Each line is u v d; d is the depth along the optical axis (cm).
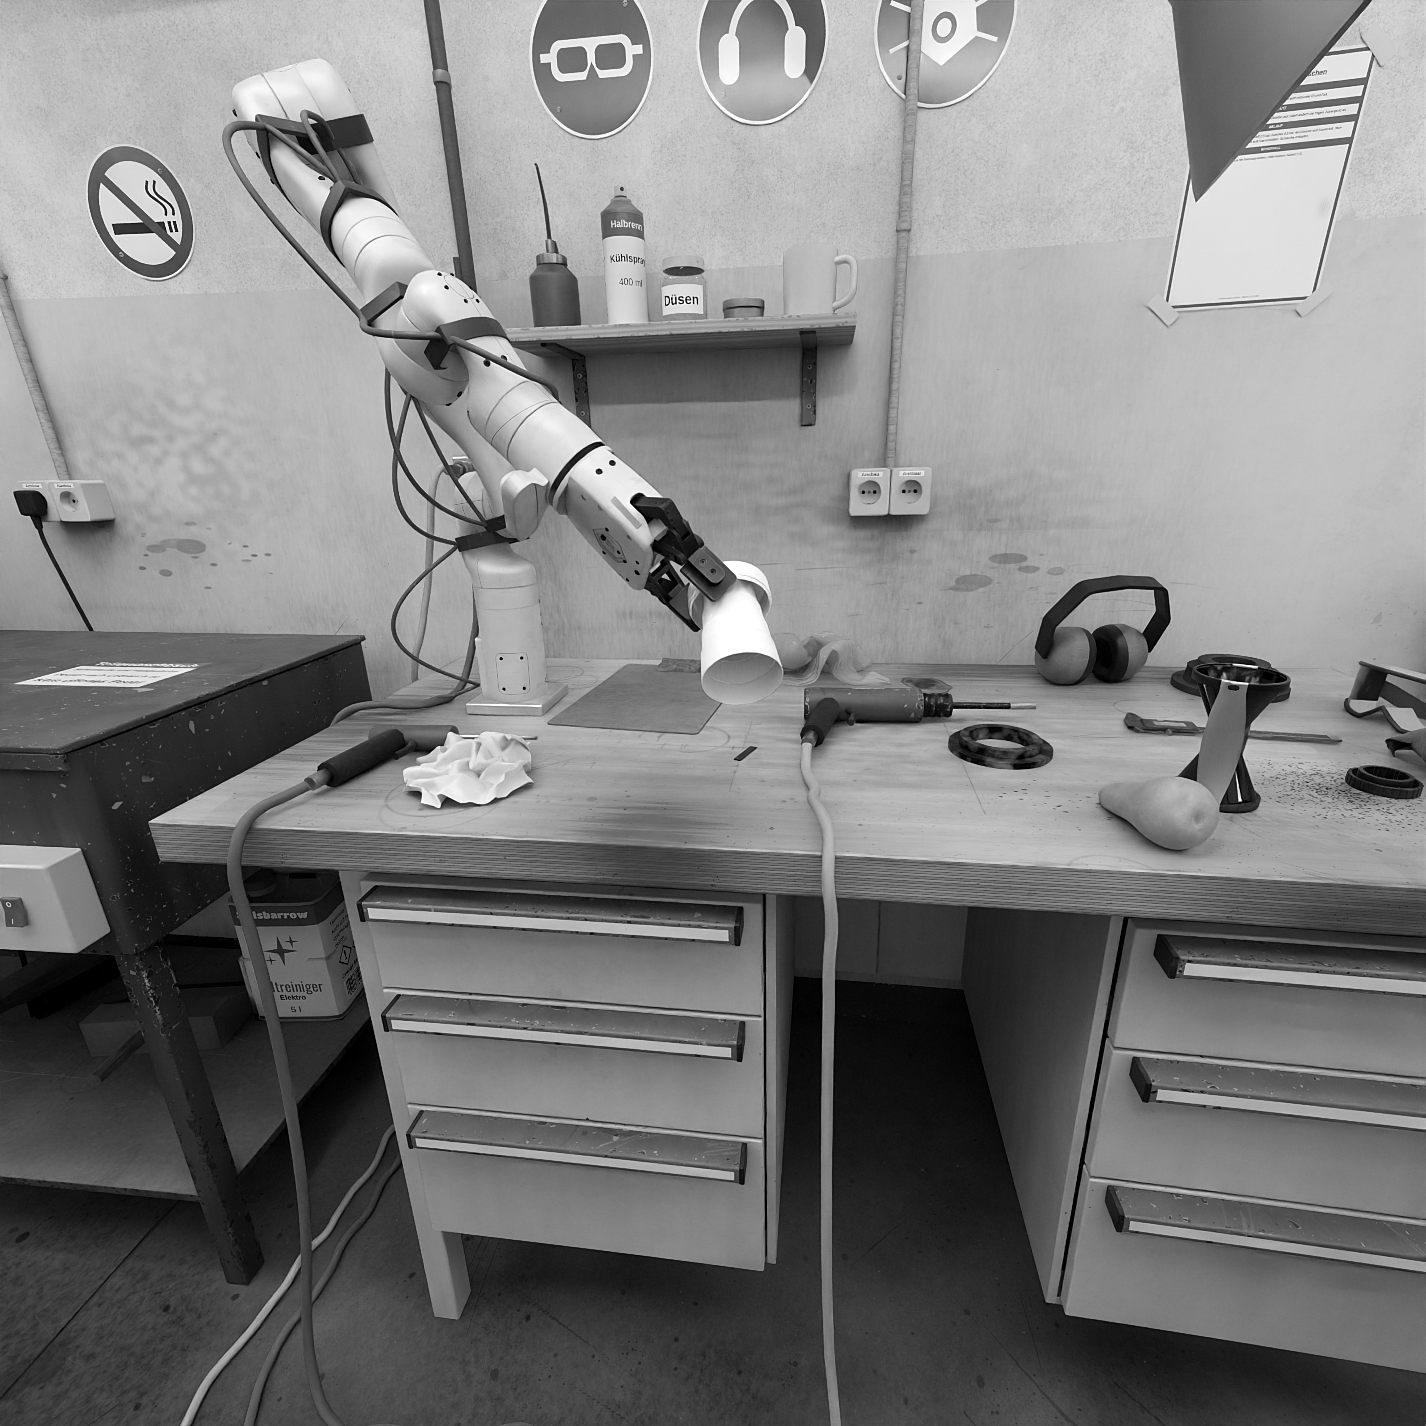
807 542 130.6
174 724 96.7
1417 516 116.8
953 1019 160.9
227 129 60.8
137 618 154.9
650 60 110.3
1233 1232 76.4
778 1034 88.8
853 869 68.3
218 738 103.6
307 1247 92.0
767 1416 97.4
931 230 112.6
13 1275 117.9
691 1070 83.9
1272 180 105.3
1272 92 58.0
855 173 111.5
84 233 130.2
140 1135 119.1
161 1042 98.9
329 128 70.2
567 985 82.2
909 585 130.7
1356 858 65.8
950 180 110.2
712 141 112.6
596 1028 79.9
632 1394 99.9
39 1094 127.8
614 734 99.7
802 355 120.7
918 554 128.7
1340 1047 71.4
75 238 130.7
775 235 115.6
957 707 100.5
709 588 61.0
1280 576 122.2
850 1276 113.1
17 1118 123.3
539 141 115.8
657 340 111.4
